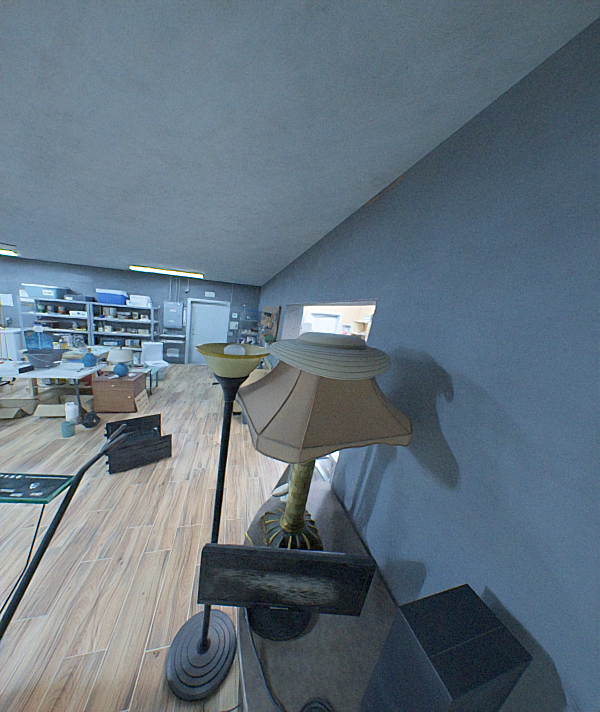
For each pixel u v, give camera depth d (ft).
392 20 1.444
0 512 5.133
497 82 1.745
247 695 1.660
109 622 3.570
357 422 1.834
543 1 1.300
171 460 7.331
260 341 14.506
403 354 2.594
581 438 1.248
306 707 1.627
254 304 18.869
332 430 1.723
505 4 1.326
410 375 2.464
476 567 1.678
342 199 3.694
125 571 4.253
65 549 4.521
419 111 2.043
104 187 4.060
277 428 1.701
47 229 7.276
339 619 2.126
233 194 3.870
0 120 2.649
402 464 2.451
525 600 1.403
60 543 4.620
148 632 3.503
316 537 2.641
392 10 1.397
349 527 3.069
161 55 1.780
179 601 3.900
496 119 1.852
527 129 1.636
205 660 3.204
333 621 2.108
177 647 3.326
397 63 1.681
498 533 1.569
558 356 1.367
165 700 2.921
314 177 3.173
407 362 2.524
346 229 4.338
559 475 1.315
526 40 1.479
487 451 1.682
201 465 7.234
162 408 10.796
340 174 3.052
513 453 1.532
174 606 3.830
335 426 1.751
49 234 7.911
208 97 2.102
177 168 3.269
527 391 1.492
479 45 1.528
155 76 1.952
